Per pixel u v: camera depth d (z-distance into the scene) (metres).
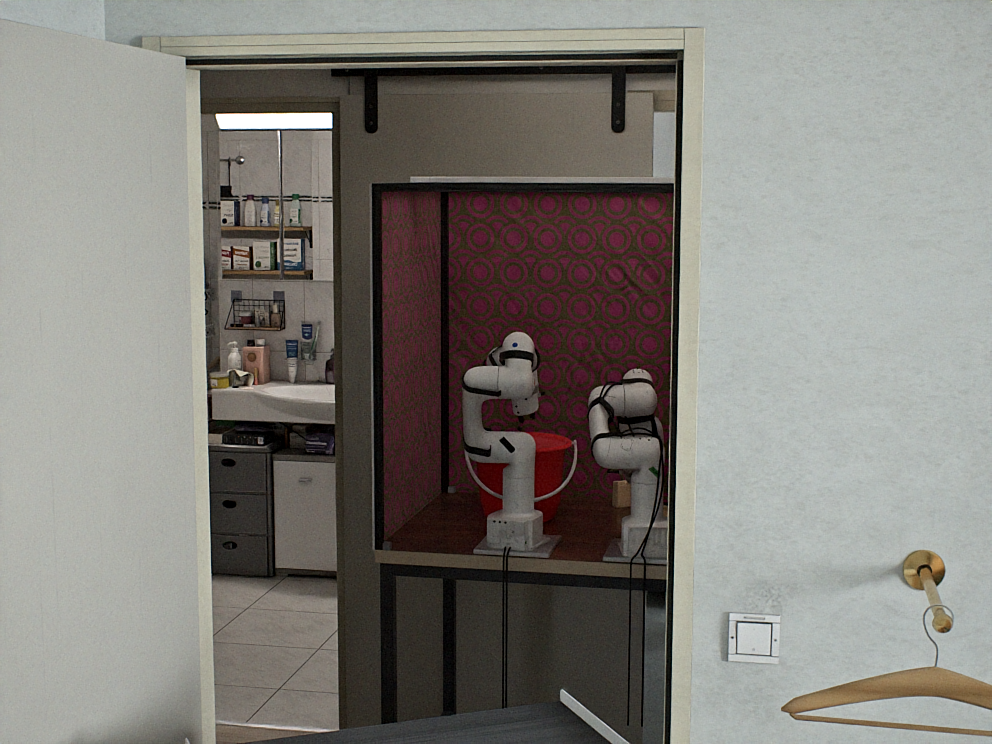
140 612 2.380
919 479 2.393
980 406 2.360
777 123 2.363
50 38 2.017
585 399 4.289
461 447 4.386
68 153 2.081
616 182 3.841
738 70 2.364
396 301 3.857
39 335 2.007
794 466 2.429
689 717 2.510
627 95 4.289
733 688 2.498
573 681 4.553
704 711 2.512
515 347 3.595
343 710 4.762
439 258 4.290
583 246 4.232
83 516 2.159
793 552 2.448
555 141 4.346
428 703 4.653
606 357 4.260
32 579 2.003
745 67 2.361
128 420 2.315
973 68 2.295
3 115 1.892
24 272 1.960
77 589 2.144
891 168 2.338
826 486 2.423
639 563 3.603
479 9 2.430
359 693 4.694
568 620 4.530
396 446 3.899
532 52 2.449
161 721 2.480
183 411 2.550
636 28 2.385
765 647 2.470
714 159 2.389
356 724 4.710
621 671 4.520
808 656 2.466
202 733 2.771
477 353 4.338
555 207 4.234
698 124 2.378
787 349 2.407
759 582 2.465
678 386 2.439
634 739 4.540
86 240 2.147
